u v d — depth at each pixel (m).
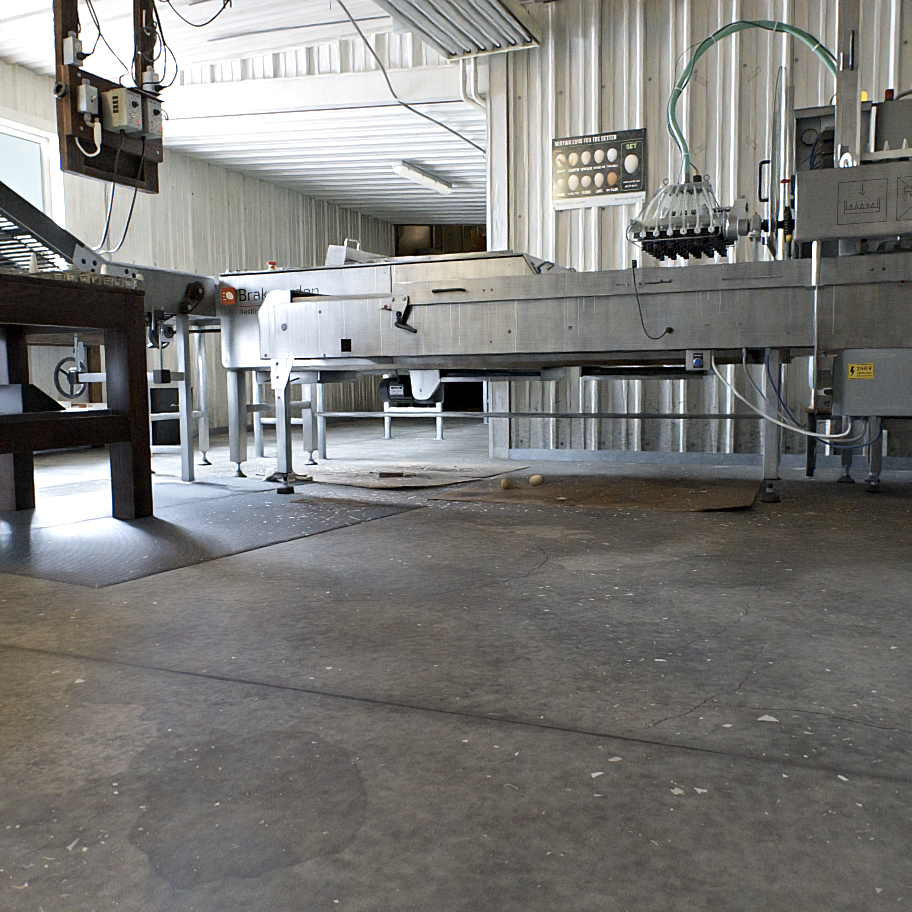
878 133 3.341
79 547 2.483
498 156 4.813
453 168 6.919
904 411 2.581
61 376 5.932
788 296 2.789
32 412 2.695
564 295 3.059
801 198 2.581
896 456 4.193
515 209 4.818
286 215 8.301
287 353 3.533
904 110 3.301
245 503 3.309
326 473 4.265
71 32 3.604
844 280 2.712
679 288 2.906
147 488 3.017
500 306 3.166
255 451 5.278
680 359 3.330
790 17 4.200
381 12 4.848
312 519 2.917
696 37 4.390
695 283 2.885
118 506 2.990
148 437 3.015
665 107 4.476
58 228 3.312
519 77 4.758
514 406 4.906
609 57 4.562
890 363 2.585
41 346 5.802
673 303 2.929
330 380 4.215
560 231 4.741
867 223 2.520
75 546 2.499
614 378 3.787
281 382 3.560
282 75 5.322
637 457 4.659
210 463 4.845
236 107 5.445
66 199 5.930
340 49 5.144
